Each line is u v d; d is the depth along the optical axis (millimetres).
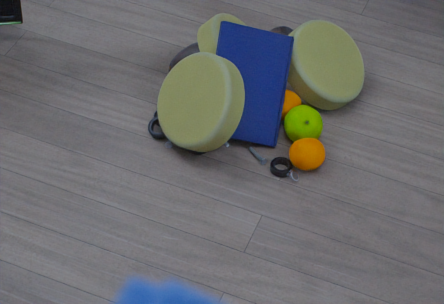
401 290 1411
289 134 1576
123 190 1516
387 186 1555
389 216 1510
